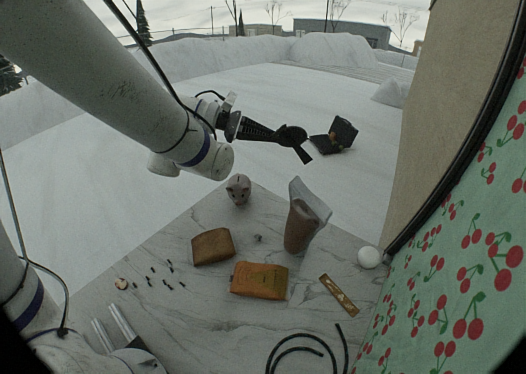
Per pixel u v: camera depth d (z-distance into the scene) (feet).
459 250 0.721
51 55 0.333
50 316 0.520
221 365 0.989
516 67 0.571
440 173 2.498
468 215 0.779
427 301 0.745
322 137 8.997
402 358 0.599
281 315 1.366
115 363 0.580
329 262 1.802
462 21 2.780
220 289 1.538
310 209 1.594
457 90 2.668
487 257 0.498
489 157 0.750
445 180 1.114
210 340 1.146
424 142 4.166
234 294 1.510
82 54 0.409
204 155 1.245
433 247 1.016
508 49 0.576
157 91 0.771
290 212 1.684
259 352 1.099
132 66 0.613
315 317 1.345
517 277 0.308
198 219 2.209
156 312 1.264
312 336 1.188
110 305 1.204
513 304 0.269
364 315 1.319
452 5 3.702
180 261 1.731
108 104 0.575
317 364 1.012
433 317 0.615
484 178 0.745
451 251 0.789
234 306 1.416
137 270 1.563
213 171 1.378
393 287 1.284
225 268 1.724
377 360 0.771
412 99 9.355
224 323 1.281
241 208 2.399
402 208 3.932
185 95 1.644
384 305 1.229
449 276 0.690
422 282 0.913
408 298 0.957
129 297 1.318
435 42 5.819
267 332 1.240
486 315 0.345
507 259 0.388
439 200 1.196
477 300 0.427
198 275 1.631
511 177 0.527
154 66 0.847
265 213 2.348
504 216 0.497
